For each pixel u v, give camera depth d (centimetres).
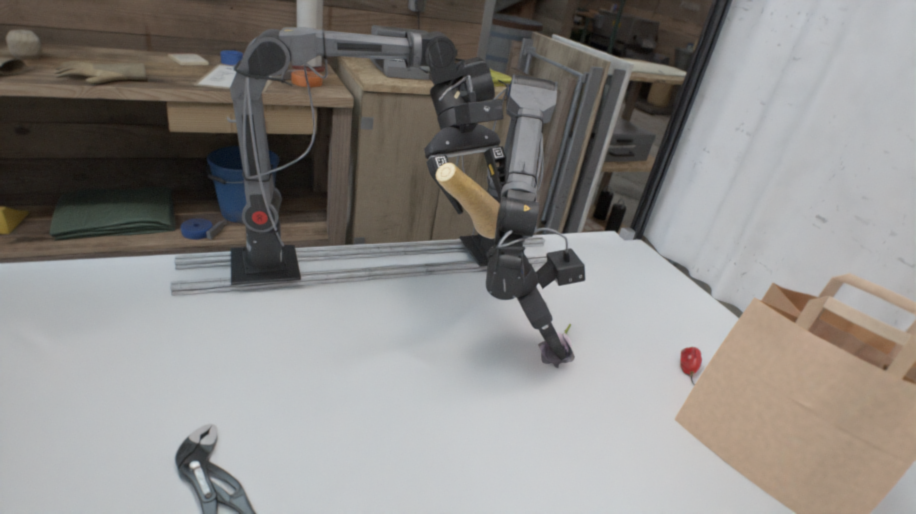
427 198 226.3
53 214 191.4
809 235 100.9
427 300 103.4
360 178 209.2
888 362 73.0
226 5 204.2
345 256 111.5
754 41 109.5
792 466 71.5
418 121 205.5
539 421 80.3
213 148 231.2
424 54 85.0
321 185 251.9
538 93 88.1
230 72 190.3
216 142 230.4
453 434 75.6
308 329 90.5
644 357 98.2
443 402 80.7
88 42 193.7
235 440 69.1
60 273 93.1
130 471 63.0
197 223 204.2
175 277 97.3
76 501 58.8
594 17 714.9
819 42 98.0
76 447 64.5
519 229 77.1
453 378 85.6
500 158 91.9
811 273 101.9
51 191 215.4
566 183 221.0
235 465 66.0
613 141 249.7
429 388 82.8
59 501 58.5
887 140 87.8
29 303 85.2
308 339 88.3
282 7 212.0
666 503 70.8
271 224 93.2
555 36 243.7
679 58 588.8
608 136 214.7
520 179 80.1
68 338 80.0
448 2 236.1
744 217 115.9
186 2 198.7
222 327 87.6
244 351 83.6
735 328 76.7
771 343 71.8
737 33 114.6
